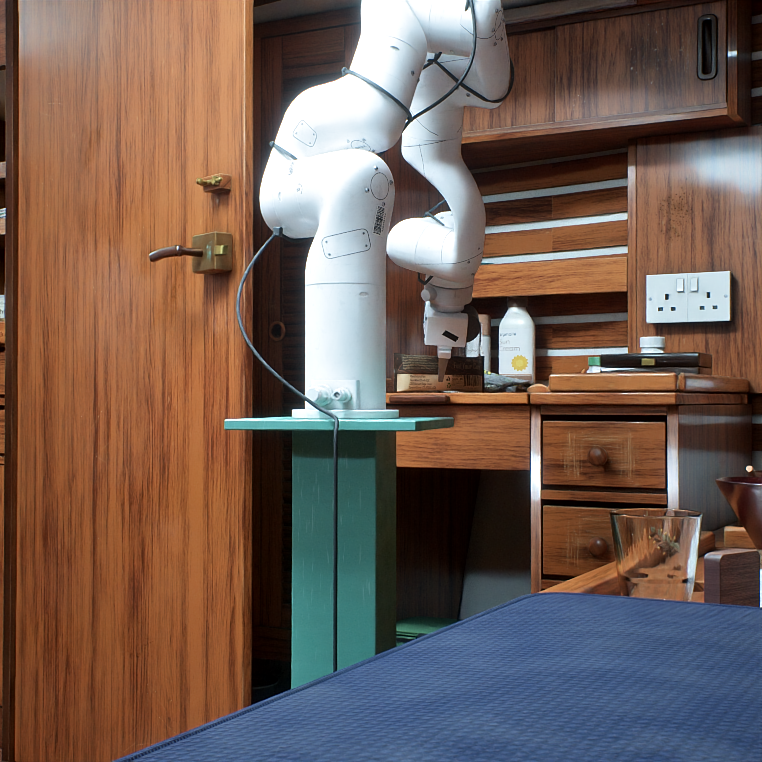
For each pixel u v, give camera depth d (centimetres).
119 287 216.3
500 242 246.3
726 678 62.6
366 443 135.7
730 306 209.9
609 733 52.4
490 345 239.6
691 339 215.2
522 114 222.1
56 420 235.2
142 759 51.7
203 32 195.5
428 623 207.7
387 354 219.3
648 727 53.2
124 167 215.3
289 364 226.4
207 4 194.7
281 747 51.8
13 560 250.0
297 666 137.3
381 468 137.8
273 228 144.3
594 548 168.2
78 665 226.9
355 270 137.2
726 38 203.8
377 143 142.6
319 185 138.1
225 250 185.4
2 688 249.9
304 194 139.8
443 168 168.0
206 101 194.7
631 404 167.9
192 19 198.1
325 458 136.9
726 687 60.6
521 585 233.7
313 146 147.2
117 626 215.5
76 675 227.4
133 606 211.2
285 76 227.7
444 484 232.4
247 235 186.7
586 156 235.2
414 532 220.6
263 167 229.0
